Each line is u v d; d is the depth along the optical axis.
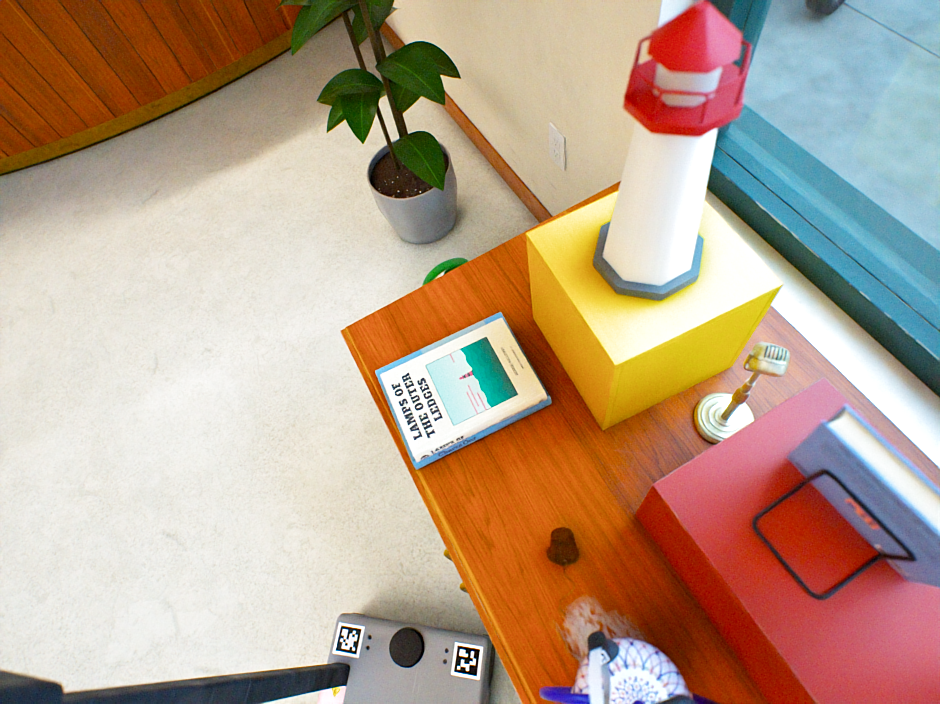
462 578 0.846
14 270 2.120
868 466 0.444
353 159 2.121
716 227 0.775
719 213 1.086
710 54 0.472
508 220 1.865
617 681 0.642
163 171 2.260
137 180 2.258
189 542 1.510
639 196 0.619
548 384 0.973
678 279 0.725
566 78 1.229
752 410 0.897
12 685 0.435
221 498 1.556
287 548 1.461
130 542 1.536
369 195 2.018
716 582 0.655
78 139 2.368
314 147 2.187
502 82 1.557
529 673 0.774
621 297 0.746
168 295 1.941
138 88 2.252
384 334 1.074
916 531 0.454
